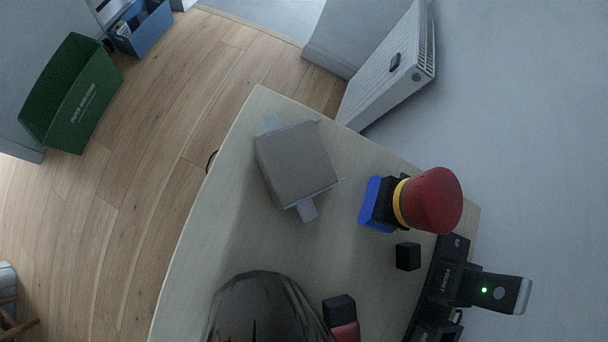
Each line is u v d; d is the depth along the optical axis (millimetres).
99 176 794
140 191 851
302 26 1307
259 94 171
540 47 167
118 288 700
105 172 809
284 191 130
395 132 589
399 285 166
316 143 142
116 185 817
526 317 100
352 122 744
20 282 398
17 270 410
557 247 103
